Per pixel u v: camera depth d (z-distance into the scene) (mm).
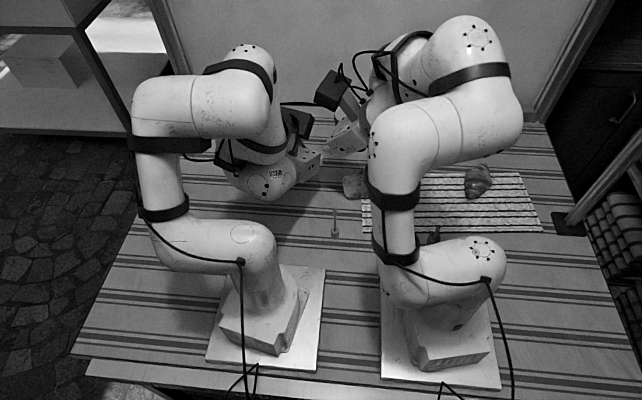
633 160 683
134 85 2228
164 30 972
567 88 1284
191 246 515
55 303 1631
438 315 602
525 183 949
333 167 999
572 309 748
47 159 2179
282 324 650
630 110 1327
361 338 724
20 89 2234
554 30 928
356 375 684
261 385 680
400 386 671
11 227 1887
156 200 493
